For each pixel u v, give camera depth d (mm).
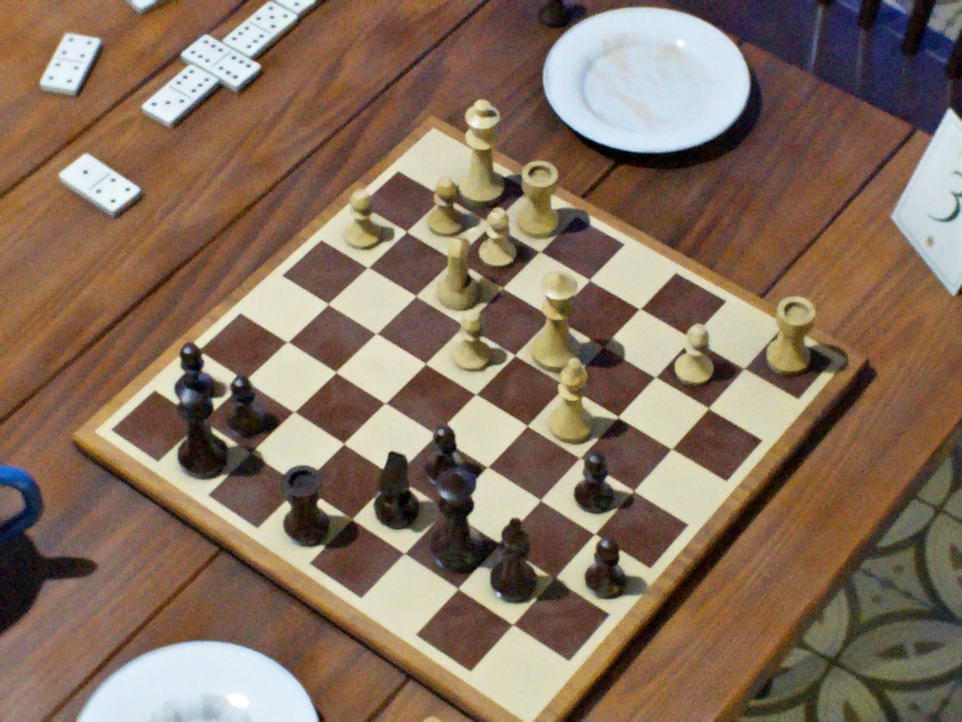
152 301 1331
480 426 1255
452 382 1275
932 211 1343
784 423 1257
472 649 1163
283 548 1202
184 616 1192
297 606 1196
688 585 1205
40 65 1458
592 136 1393
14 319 1322
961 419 1279
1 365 1300
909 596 2094
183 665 1152
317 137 1417
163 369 1280
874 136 1420
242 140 1416
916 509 2157
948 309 1329
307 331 1298
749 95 1443
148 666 1151
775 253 1357
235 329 1299
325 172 1398
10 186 1390
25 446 1263
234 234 1365
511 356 1287
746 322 1303
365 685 1166
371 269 1328
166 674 1149
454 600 1182
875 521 1232
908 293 1337
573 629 1171
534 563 1197
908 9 2605
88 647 1179
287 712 1135
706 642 1183
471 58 1464
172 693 1144
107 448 1244
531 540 1206
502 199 1365
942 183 1333
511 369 1281
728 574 1210
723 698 1161
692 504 1222
